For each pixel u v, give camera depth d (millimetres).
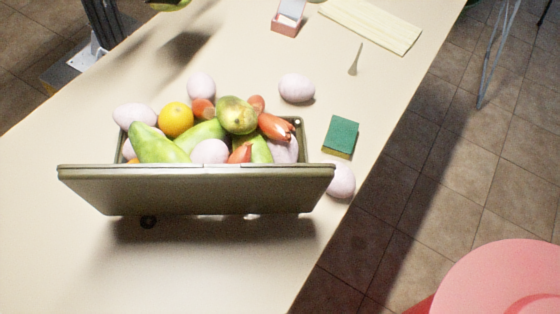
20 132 703
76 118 730
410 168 1642
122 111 661
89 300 567
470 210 1562
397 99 826
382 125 786
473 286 772
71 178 447
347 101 811
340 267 1394
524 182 1657
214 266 610
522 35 2182
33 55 1782
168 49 843
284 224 657
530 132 1808
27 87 1684
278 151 663
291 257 628
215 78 811
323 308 1315
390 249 1446
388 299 1349
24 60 1761
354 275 1383
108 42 1085
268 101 792
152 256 609
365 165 732
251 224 652
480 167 1677
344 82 838
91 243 611
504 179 1655
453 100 1869
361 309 1324
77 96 756
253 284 601
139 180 460
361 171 725
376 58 886
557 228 1554
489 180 1646
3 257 587
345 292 1350
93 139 709
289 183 494
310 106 795
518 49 2114
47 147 692
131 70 803
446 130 1767
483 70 1979
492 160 1702
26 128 709
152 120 678
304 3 879
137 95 770
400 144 1702
